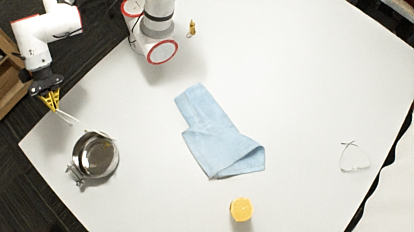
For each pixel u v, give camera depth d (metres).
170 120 0.986
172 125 0.980
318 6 1.189
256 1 1.192
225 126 0.975
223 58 1.079
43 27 0.634
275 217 0.864
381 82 1.046
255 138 0.962
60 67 2.026
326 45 1.107
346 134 0.965
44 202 1.652
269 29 1.133
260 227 0.853
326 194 0.888
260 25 1.141
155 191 0.896
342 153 0.920
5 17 2.257
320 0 1.204
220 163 0.910
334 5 1.195
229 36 1.118
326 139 0.959
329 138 0.960
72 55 2.065
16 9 2.289
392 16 1.530
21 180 1.701
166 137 0.964
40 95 0.703
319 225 0.851
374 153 0.937
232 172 0.907
